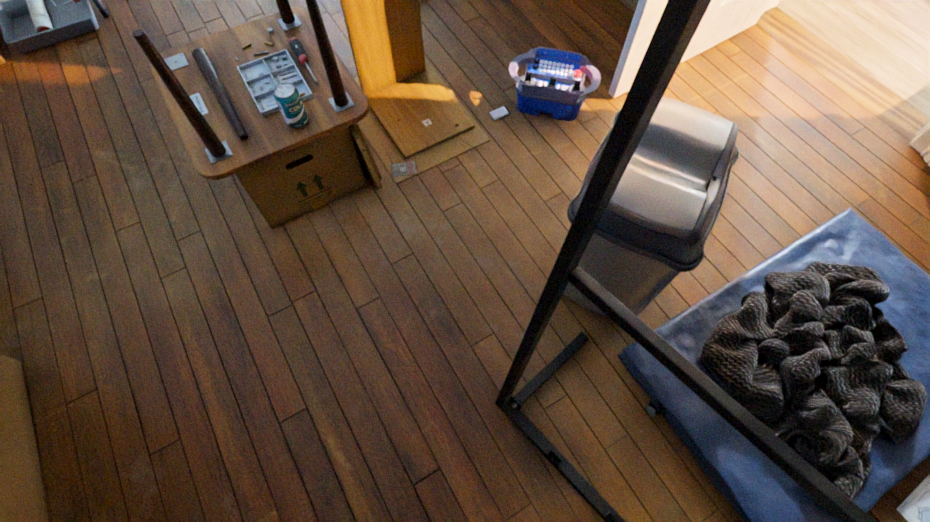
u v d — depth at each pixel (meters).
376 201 1.787
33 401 1.461
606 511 1.301
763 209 1.770
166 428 1.424
